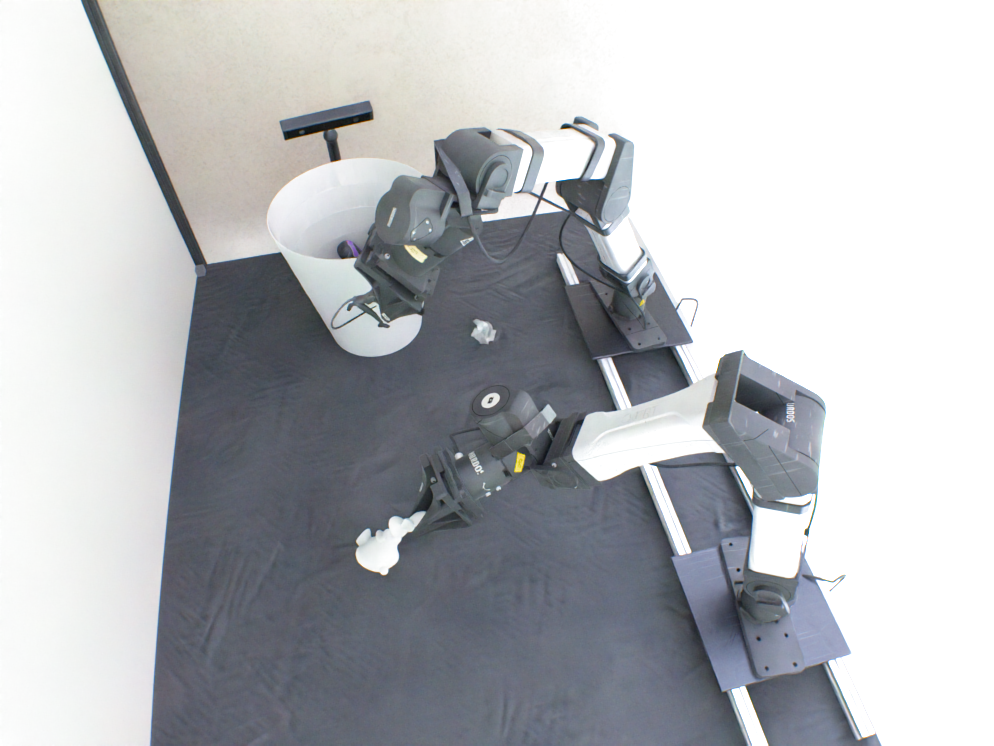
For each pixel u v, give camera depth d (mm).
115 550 813
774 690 823
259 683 840
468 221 705
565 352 1210
